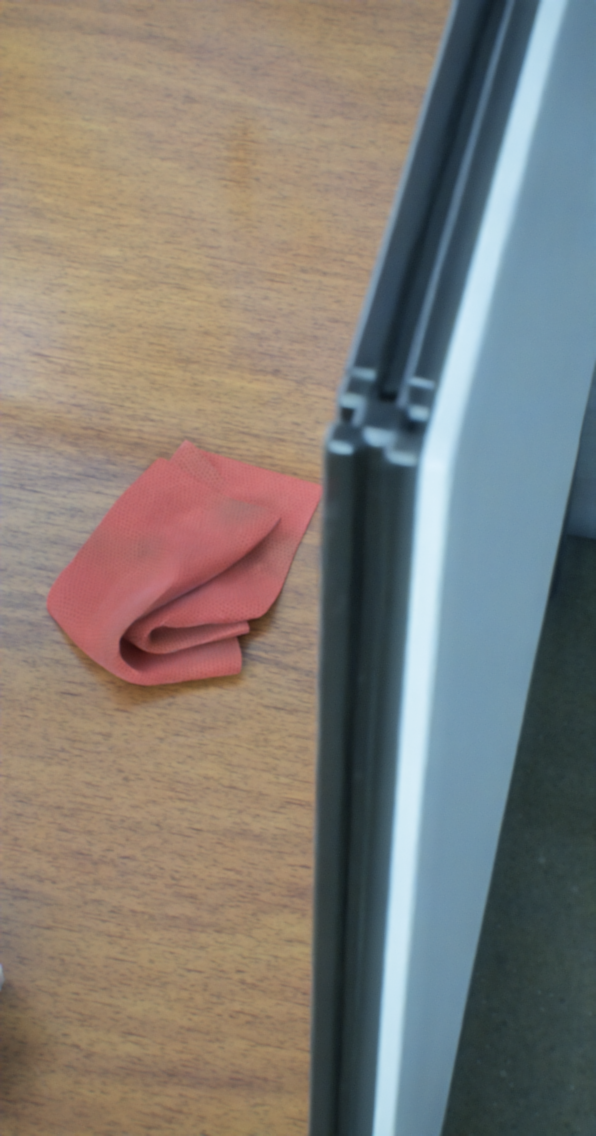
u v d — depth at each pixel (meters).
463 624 0.588
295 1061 1.108
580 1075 1.882
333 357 1.387
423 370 0.473
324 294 1.419
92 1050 1.112
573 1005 1.919
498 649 0.810
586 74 0.686
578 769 2.059
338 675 0.521
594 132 0.809
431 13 1.580
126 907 1.159
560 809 2.034
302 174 1.484
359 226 1.455
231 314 1.409
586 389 1.310
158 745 1.218
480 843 0.966
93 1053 1.111
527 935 1.958
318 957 0.622
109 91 1.532
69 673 1.246
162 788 1.201
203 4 1.586
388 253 0.494
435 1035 0.860
